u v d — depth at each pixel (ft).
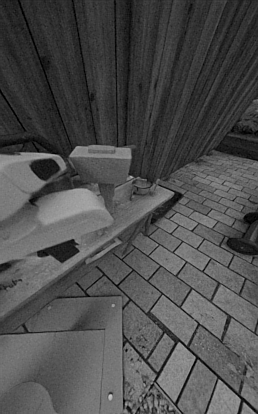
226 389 1.810
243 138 7.289
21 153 0.406
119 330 2.176
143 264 3.024
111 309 2.371
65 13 1.082
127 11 1.317
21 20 0.973
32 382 0.991
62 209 0.424
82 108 1.656
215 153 8.139
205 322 2.328
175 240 3.512
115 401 1.693
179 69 2.243
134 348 2.074
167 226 3.849
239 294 2.671
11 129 1.346
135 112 2.180
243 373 1.936
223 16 2.096
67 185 0.791
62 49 1.206
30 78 1.197
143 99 2.109
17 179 0.304
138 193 1.849
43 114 1.437
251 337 2.211
